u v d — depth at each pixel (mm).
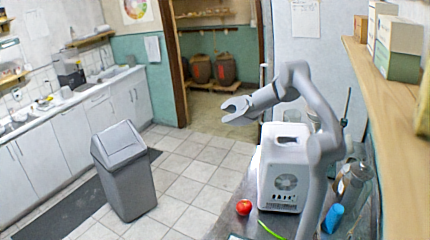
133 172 1779
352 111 915
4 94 2419
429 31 278
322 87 1004
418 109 186
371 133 803
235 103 705
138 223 1909
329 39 880
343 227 564
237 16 3456
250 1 3182
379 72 381
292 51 1053
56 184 2414
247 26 3416
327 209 657
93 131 2675
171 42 2710
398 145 193
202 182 2172
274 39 1098
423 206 112
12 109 2414
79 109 2493
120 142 1746
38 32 2585
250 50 3569
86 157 2658
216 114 3303
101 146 1701
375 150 701
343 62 869
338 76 916
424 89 170
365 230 508
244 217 774
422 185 130
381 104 280
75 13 2892
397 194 143
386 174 174
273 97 592
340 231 558
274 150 688
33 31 2539
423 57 324
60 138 2376
